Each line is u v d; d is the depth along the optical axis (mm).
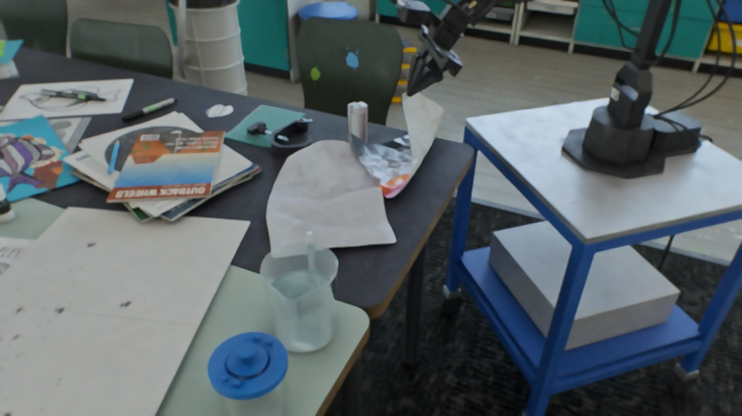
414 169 1027
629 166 1135
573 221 994
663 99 2936
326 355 721
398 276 847
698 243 1954
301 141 1180
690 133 1162
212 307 786
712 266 1856
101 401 648
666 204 1043
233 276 839
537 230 1470
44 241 890
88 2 4154
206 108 1300
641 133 1109
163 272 837
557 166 1147
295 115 1276
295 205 962
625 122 1113
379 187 970
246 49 3000
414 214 976
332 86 1702
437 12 3635
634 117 1105
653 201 1050
